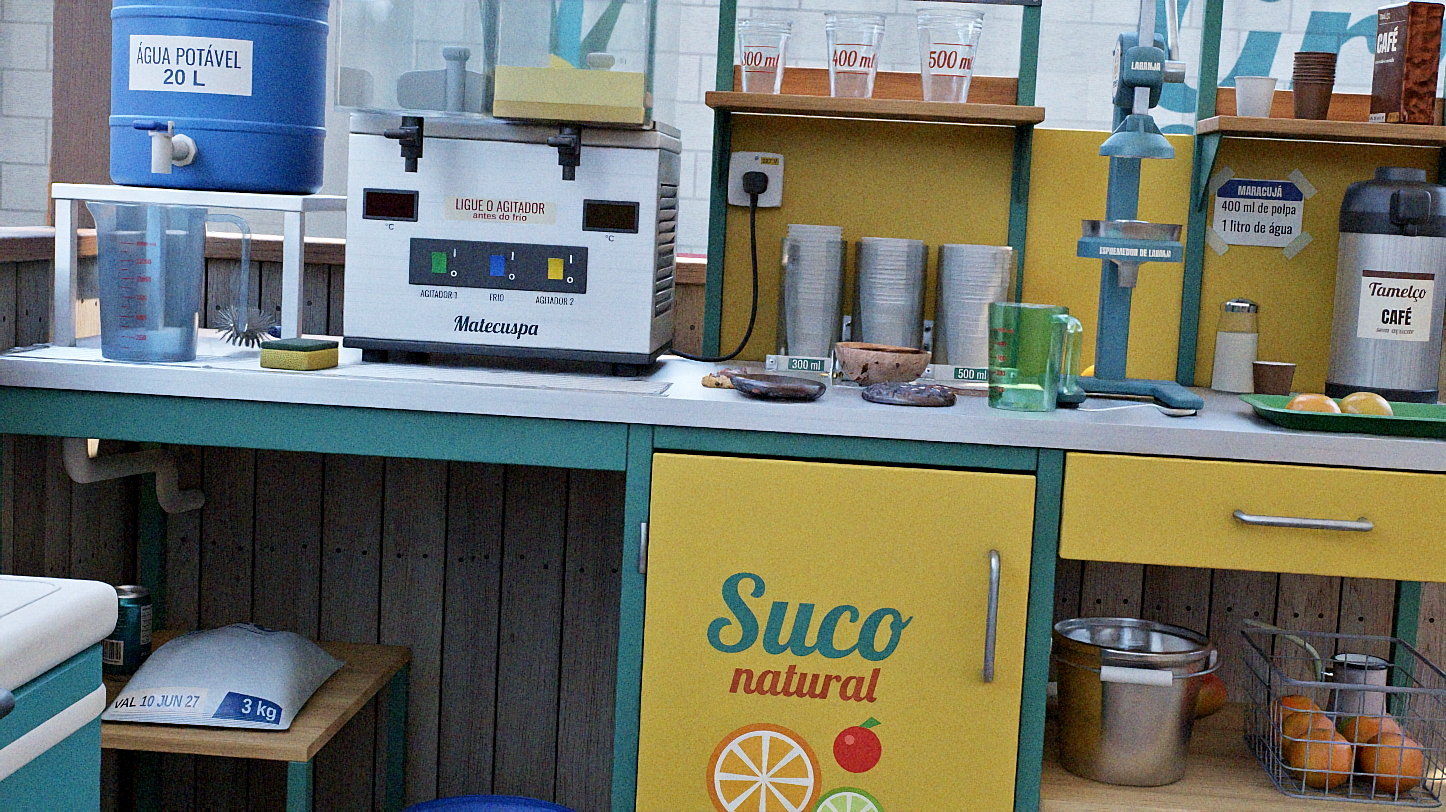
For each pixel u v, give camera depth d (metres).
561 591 2.951
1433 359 2.558
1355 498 2.188
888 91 2.764
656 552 2.251
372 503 2.956
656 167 2.422
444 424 2.272
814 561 2.239
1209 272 2.758
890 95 2.764
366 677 2.696
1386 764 2.359
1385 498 2.185
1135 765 2.357
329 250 2.900
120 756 3.016
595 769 2.976
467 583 2.958
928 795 2.259
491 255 2.437
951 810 2.259
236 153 2.473
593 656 2.957
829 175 2.782
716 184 2.787
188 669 2.453
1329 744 2.361
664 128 2.483
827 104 2.596
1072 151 2.754
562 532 2.940
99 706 1.469
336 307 2.928
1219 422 2.285
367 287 2.464
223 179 2.471
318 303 2.930
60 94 2.913
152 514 2.899
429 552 2.958
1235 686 2.892
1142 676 2.305
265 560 2.978
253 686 2.443
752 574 2.245
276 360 2.334
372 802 3.010
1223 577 2.876
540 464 2.269
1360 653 2.874
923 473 2.219
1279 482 2.192
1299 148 2.731
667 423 2.243
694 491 2.241
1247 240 2.747
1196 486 2.199
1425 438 2.225
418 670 2.979
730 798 2.276
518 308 2.453
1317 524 2.154
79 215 2.930
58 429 2.306
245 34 2.459
